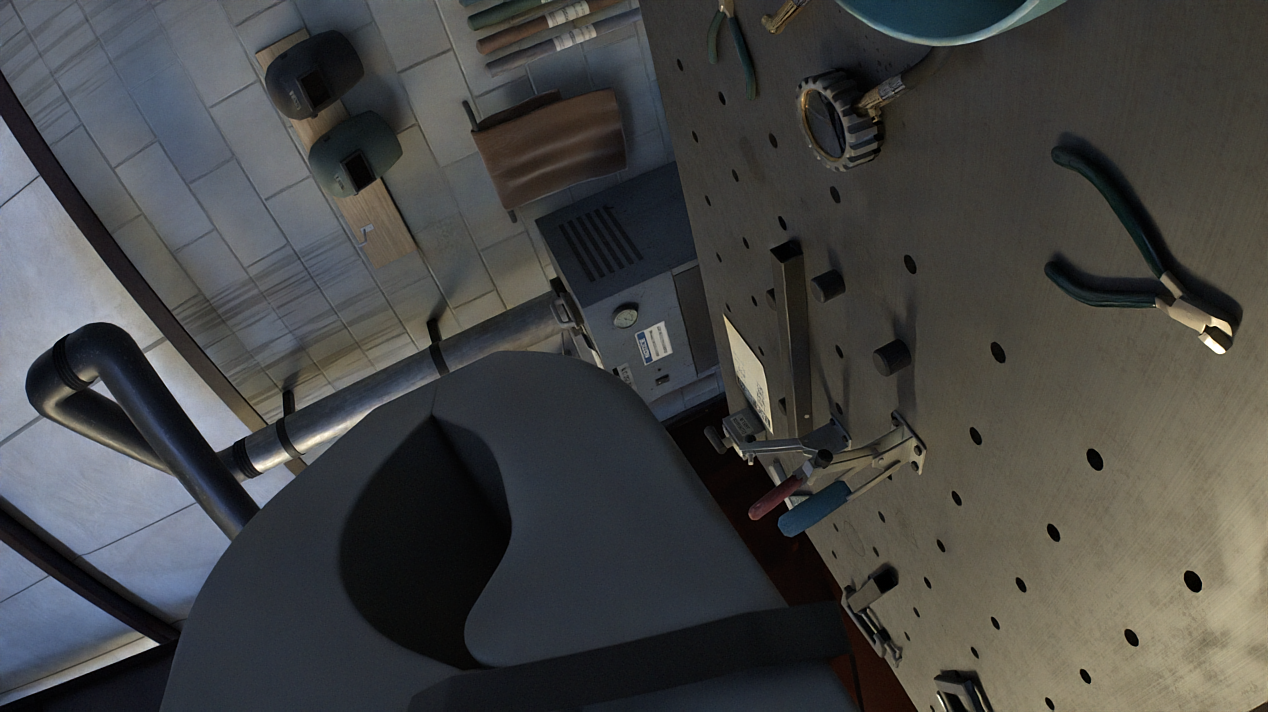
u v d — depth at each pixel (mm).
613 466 69
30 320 2180
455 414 97
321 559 71
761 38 562
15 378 2297
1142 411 318
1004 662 607
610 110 2416
